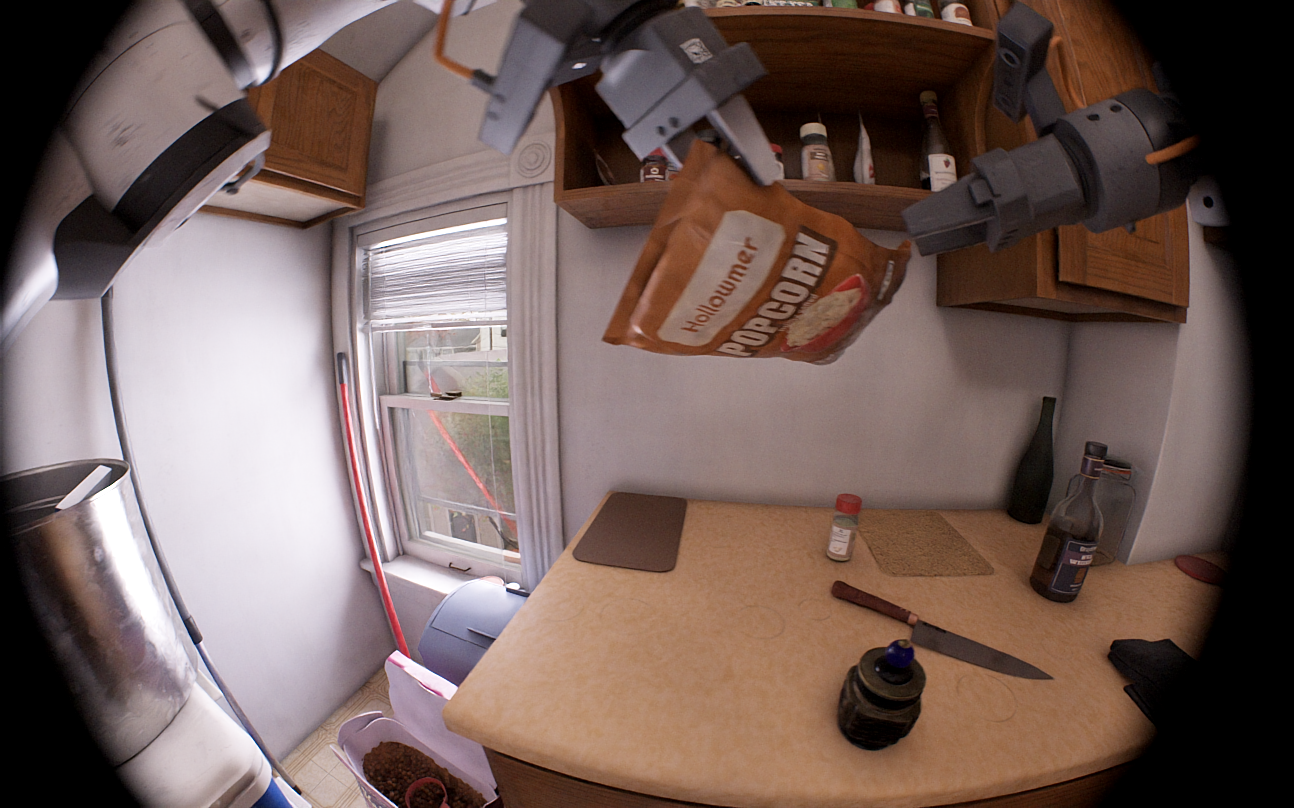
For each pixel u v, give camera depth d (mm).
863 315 349
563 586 542
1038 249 357
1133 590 309
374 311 1032
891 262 327
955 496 705
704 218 257
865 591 490
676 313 319
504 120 195
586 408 890
